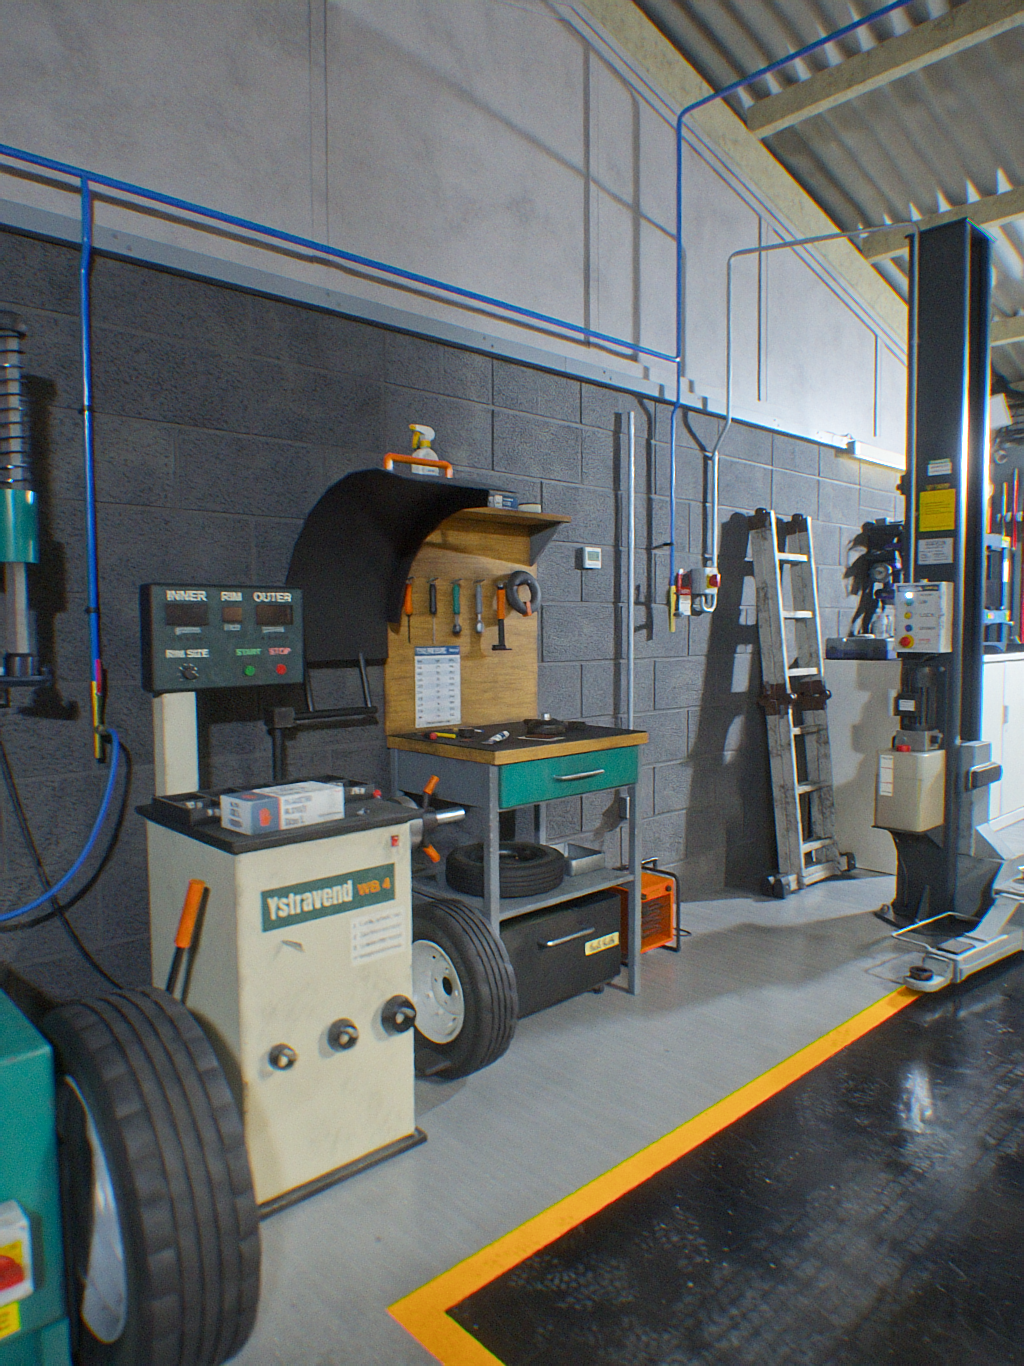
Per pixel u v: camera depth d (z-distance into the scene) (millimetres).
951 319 3555
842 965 3295
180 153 2400
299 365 2669
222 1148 1336
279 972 1907
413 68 2897
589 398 3521
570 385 3447
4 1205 1308
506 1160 2100
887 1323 1588
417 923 2495
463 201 3062
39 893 2241
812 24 3710
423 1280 1708
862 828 4588
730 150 4055
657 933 3482
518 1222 1878
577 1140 2181
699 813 4145
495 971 2367
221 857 1884
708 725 4162
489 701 3207
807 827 4826
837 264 4752
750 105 4199
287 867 1909
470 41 3050
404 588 2748
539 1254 1780
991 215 4463
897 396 5350
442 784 2721
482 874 2748
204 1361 1320
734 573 4251
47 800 2245
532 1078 2486
